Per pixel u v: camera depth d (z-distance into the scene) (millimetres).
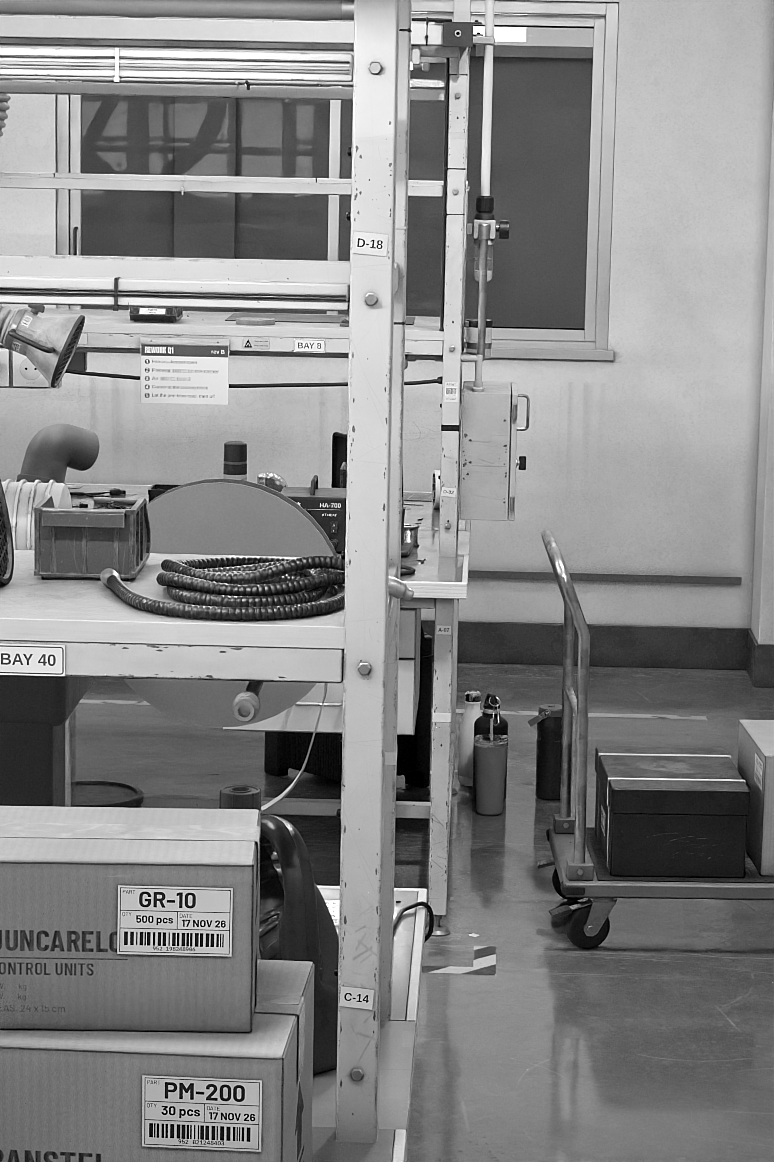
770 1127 4943
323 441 8975
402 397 2923
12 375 6186
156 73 2518
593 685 8753
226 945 2305
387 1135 2693
